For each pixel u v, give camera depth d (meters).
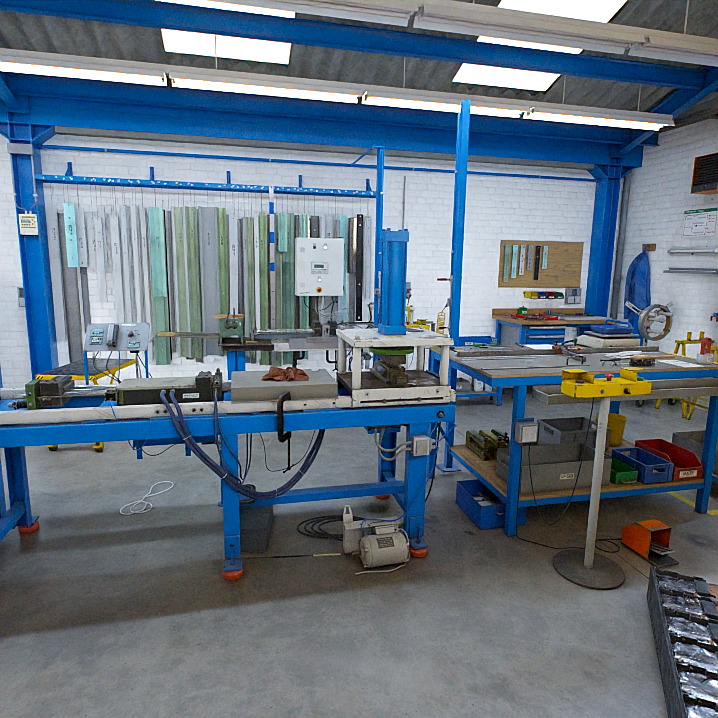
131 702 1.822
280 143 5.404
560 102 5.536
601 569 2.644
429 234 6.165
